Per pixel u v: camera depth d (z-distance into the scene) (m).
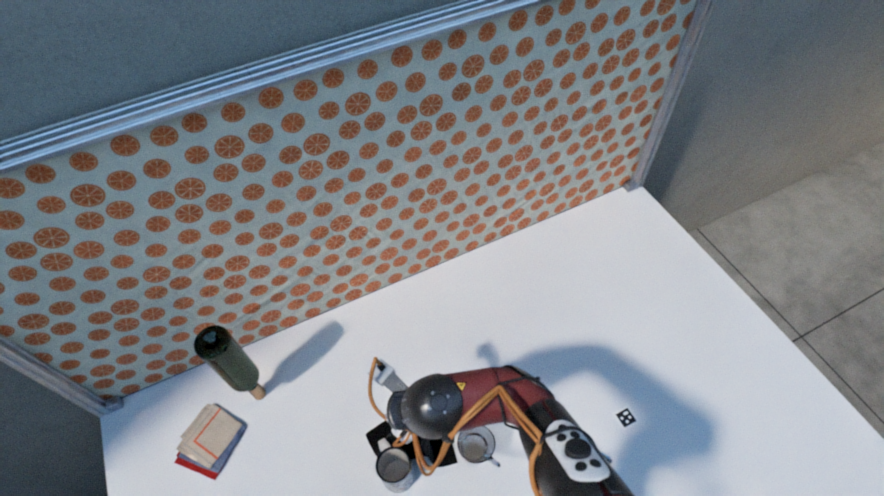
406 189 1.212
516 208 1.482
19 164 0.742
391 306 1.441
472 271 1.500
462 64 1.014
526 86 1.138
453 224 1.401
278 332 1.407
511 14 0.977
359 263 1.342
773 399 1.250
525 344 1.361
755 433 1.205
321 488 1.170
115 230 0.936
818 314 2.216
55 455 1.547
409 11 0.990
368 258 1.343
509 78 1.097
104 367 1.195
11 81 0.775
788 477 1.145
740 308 1.398
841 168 2.709
